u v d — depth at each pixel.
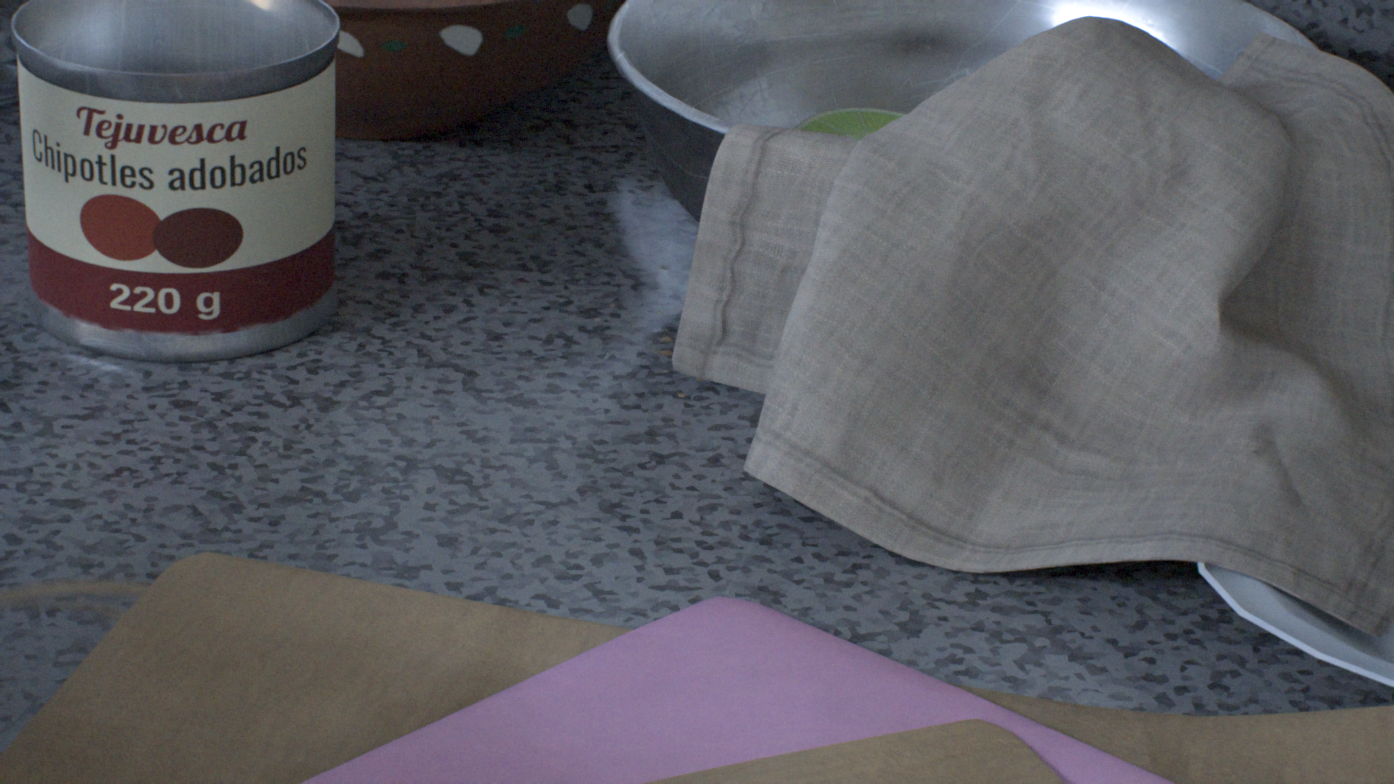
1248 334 0.708
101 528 0.664
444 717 0.601
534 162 0.863
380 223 0.819
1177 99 0.715
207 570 0.644
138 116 0.705
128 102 0.704
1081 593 0.659
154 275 0.726
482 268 0.796
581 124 0.891
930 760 0.584
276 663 0.614
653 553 0.666
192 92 0.702
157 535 0.663
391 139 0.873
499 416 0.721
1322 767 0.589
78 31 0.756
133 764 0.580
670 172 0.757
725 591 0.653
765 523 0.680
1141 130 0.707
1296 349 0.720
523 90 0.852
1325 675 0.633
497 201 0.837
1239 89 0.793
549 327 0.766
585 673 0.614
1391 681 0.599
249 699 0.602
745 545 0.671
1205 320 0.693
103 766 0.579
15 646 0.619
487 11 0.816
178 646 0.618
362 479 0.690
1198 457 0.685
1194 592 0.662
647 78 0.794
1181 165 0.704
